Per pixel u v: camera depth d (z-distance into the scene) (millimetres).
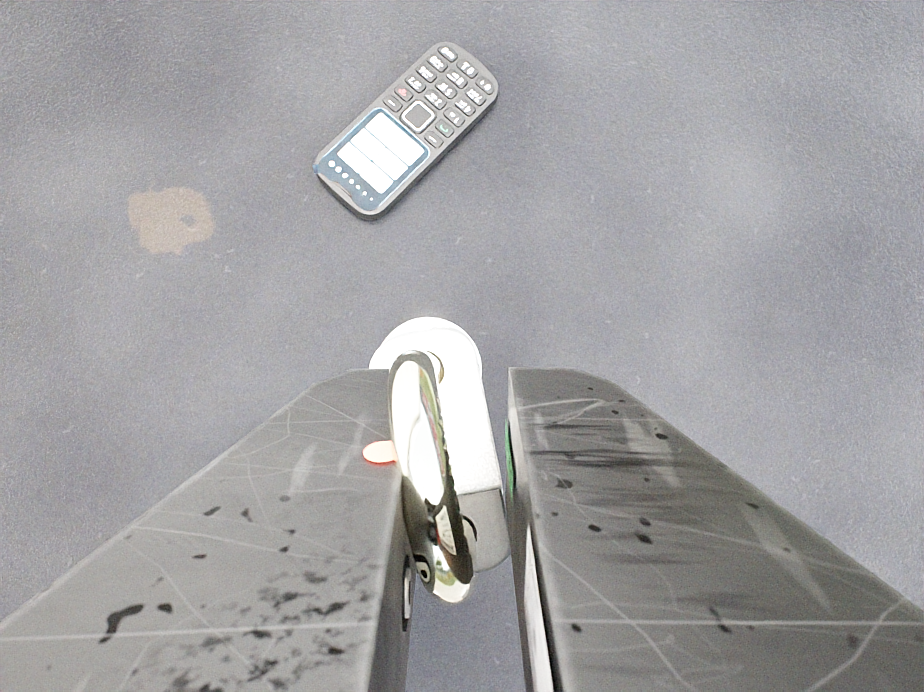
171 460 371
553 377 90
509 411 93
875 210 429
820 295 415
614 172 422
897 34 455
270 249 398
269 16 428
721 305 409
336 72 423
